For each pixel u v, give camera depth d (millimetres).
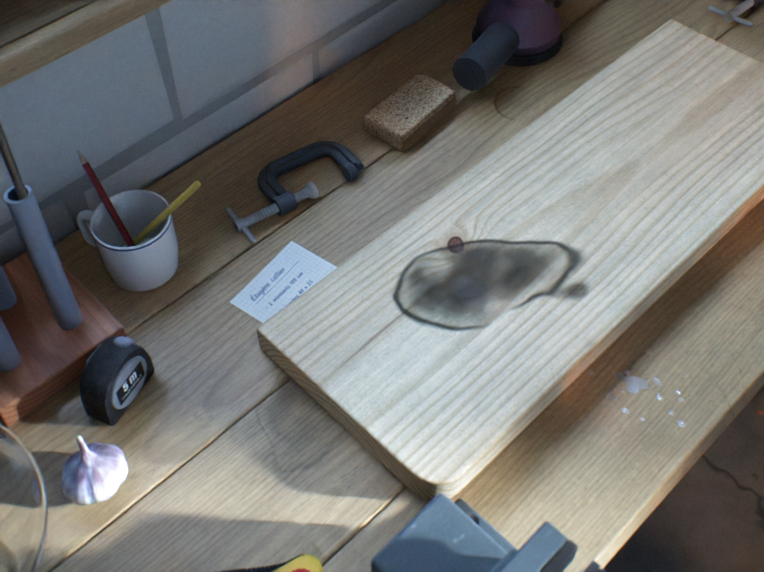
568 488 887
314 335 963
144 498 890
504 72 1294
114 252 998
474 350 947
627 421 932
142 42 1047
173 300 1046
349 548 853
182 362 990
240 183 1163
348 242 1095
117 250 994
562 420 934
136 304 1042
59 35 935
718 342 992
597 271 1011
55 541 865
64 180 1071
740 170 1107
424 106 1208
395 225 1061
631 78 1222
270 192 1131
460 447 876
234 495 889
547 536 724
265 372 979
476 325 967
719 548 1736
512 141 1148
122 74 1051
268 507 881
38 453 924
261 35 1171
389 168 1175
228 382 972
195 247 1095
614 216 1063
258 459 914
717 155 1125
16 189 843
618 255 1025
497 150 1138
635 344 992
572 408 943
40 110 998
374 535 861
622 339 997
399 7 1341
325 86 1283
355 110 1249
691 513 1781
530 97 1258
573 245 1036
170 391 967
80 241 1106
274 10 1164
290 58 1238
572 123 1167
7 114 971
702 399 947
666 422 931
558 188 1094
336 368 936
